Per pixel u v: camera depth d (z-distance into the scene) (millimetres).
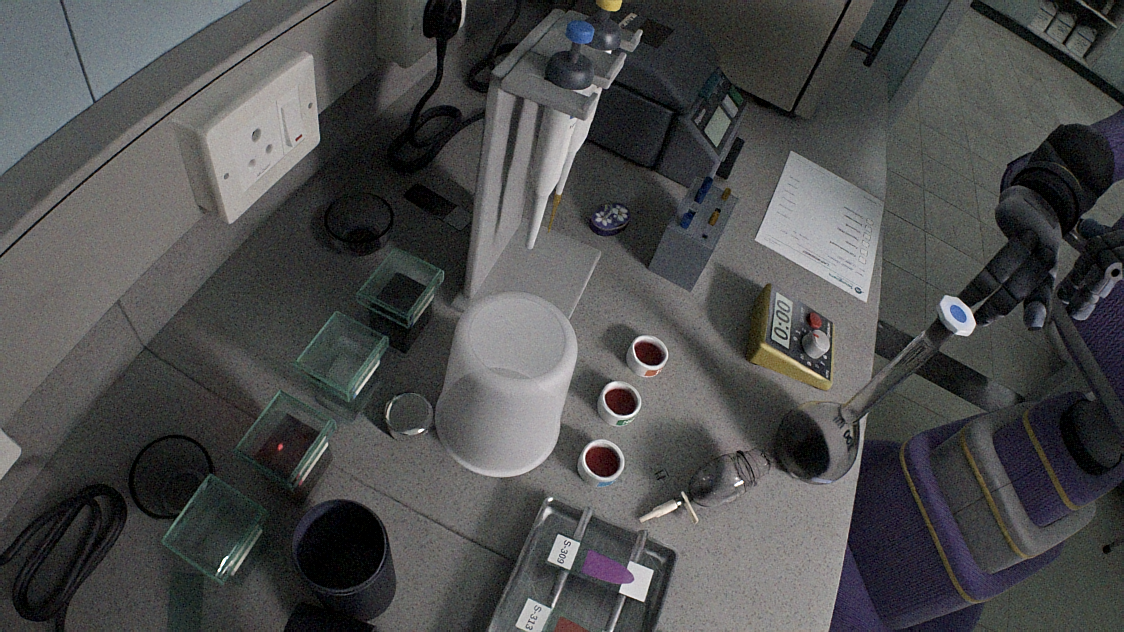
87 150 320
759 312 604
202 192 413
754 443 545
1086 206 430
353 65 544
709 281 647
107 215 347
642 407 546
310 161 612
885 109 967
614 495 494
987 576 939
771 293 606
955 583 954
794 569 482
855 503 1213
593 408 536
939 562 991
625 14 699
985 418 988
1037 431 865
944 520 992
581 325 584
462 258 603
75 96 329
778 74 813
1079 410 849
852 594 1169
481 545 453
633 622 433
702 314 620
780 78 816
